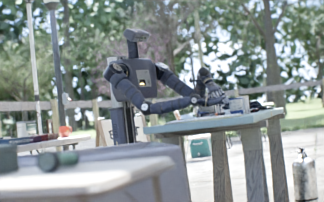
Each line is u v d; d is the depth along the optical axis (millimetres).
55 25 6985
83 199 1244
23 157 2740
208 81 3715
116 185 1275
